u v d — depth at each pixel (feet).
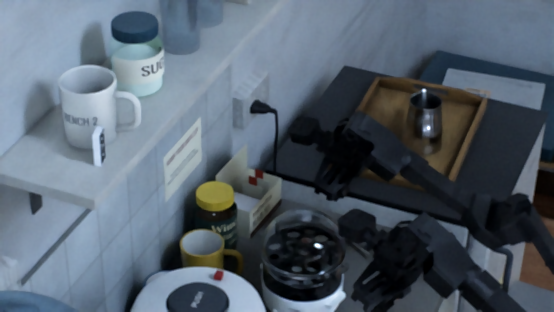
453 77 11.974
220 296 6.055
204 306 5.992
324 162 7.206
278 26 8.588
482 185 8.400
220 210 7.515
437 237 5.791
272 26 8.478
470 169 8.553
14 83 5.558
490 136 8.896
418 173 6.924
